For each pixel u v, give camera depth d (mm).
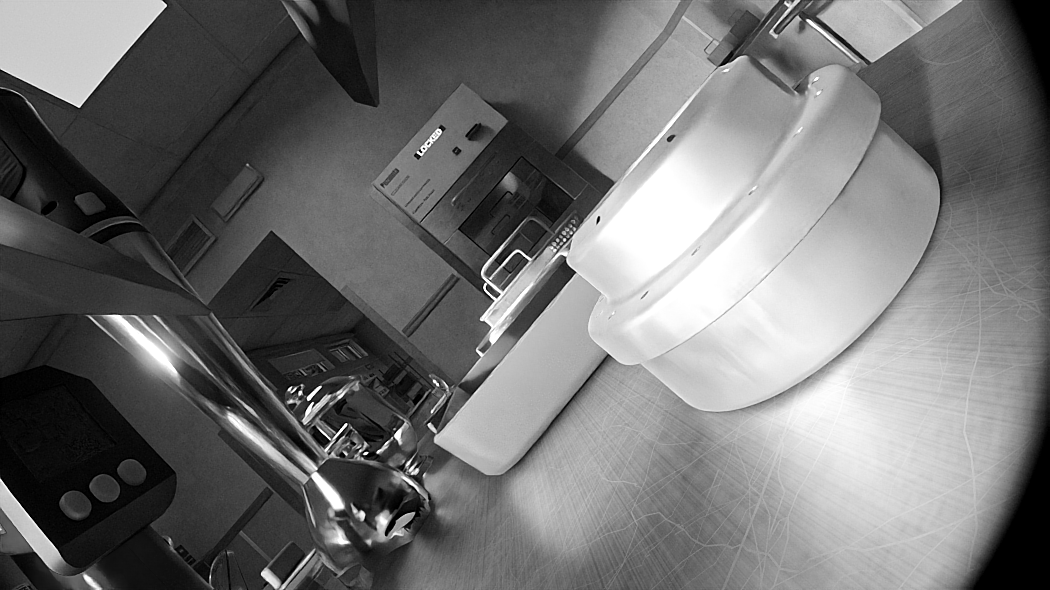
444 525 215
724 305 73
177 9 2025
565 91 2693
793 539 55
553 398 186
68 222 267
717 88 80
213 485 2579
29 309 81
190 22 2131
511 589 110
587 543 98
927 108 101
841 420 63
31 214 99
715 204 78
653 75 2682
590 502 111
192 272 2686
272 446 266
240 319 4940
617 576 80
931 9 1495
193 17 2117
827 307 70
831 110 70
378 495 256
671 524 79
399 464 399
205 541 2553
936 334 57
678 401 112
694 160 78
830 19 1866
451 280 2621
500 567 126
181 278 292
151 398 2633
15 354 2531
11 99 296
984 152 71
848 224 69
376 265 2649
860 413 60
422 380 9601
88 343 2675
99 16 1728
